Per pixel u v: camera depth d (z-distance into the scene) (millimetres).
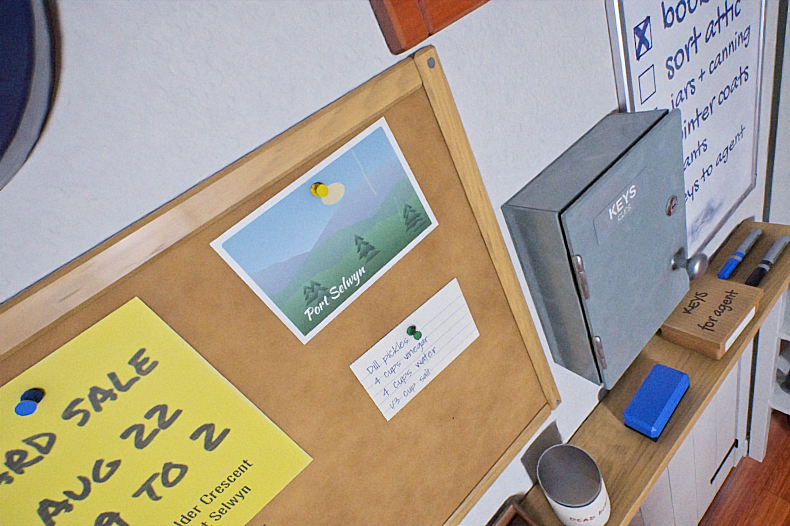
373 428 332
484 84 320
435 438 380
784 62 620
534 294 418
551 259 355
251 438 270
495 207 363
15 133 155
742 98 583
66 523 219
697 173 562
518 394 442
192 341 233
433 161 298
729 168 621
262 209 236
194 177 222
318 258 264
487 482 443
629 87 412
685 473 968
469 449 416
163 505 247
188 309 228
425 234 310
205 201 215
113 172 202
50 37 171
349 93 247
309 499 313
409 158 285
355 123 251
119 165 202
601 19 379
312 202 252
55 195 192
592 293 354
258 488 283
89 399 211
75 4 179
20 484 203
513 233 376
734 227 721
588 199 314
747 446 1254
